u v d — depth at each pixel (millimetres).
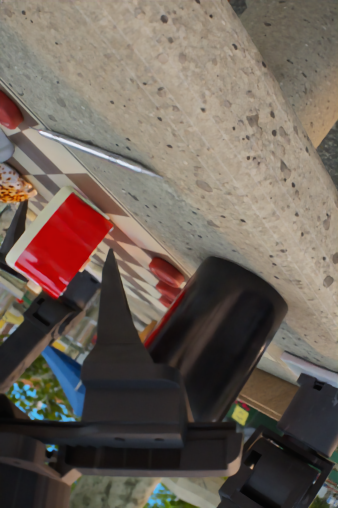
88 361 121
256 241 229
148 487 2595
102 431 114
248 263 265
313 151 217
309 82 563
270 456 348
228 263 277
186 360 251
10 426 122
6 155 344
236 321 261
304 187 213
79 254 344
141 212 305
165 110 171
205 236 269
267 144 191
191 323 261
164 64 154
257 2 624
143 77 160
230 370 258
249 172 191
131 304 863
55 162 325
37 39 175
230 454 119
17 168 429
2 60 216
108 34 147
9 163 432
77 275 752
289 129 199
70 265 341
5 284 2739
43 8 151
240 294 266
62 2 141
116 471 125
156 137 195
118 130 211
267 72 186
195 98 165
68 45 166
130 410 117
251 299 267
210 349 254
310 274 238
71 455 130
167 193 246
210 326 258
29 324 691
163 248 351
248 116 180
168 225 294
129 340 143
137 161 231
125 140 217
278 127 194
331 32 581
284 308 284
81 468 124
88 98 199
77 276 751
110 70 166
